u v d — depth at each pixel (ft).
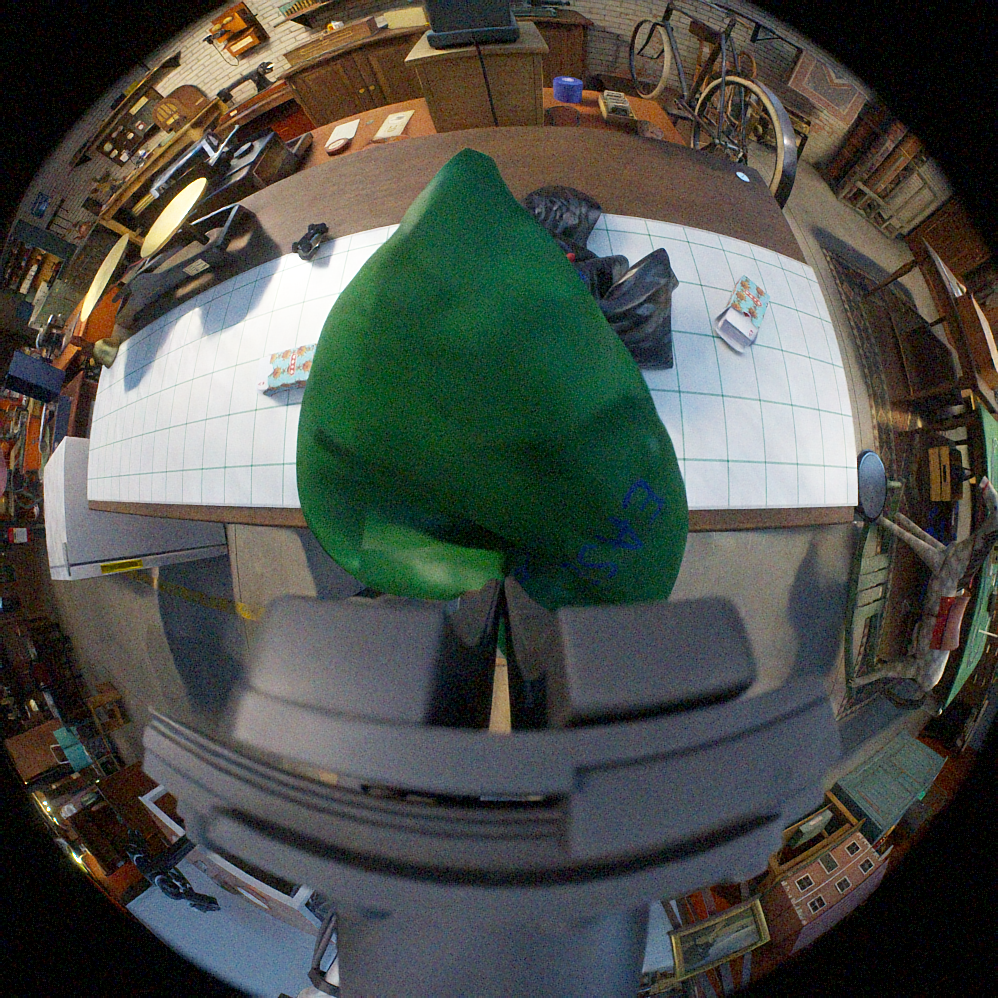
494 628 0.327
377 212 1.125
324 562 4.176
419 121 1.685
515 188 1.065
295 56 1.511
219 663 4.421
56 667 4.319
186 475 1.203
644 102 1.484
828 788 3.044
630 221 1.014
